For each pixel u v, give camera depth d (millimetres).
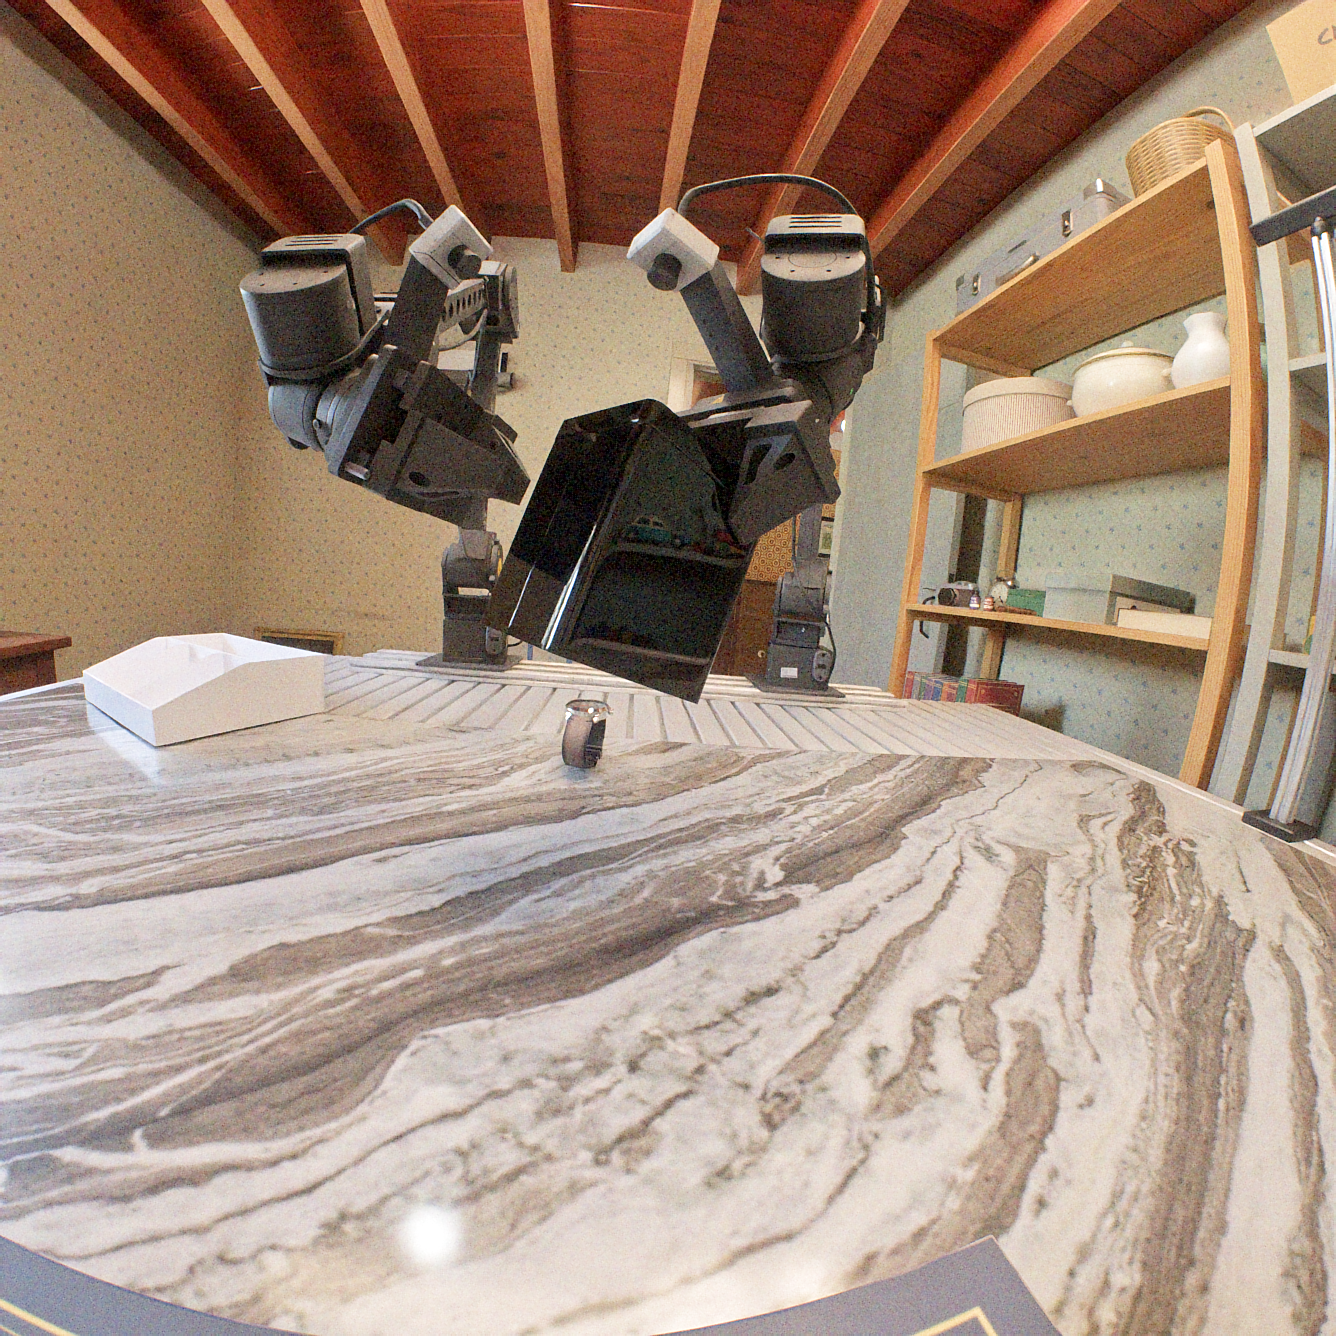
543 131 1296
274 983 172
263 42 795
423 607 2380
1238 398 557
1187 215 629
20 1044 99
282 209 1608
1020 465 1236
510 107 1323
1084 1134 128
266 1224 86
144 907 190
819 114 1163
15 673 839
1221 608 613
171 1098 110
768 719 704
